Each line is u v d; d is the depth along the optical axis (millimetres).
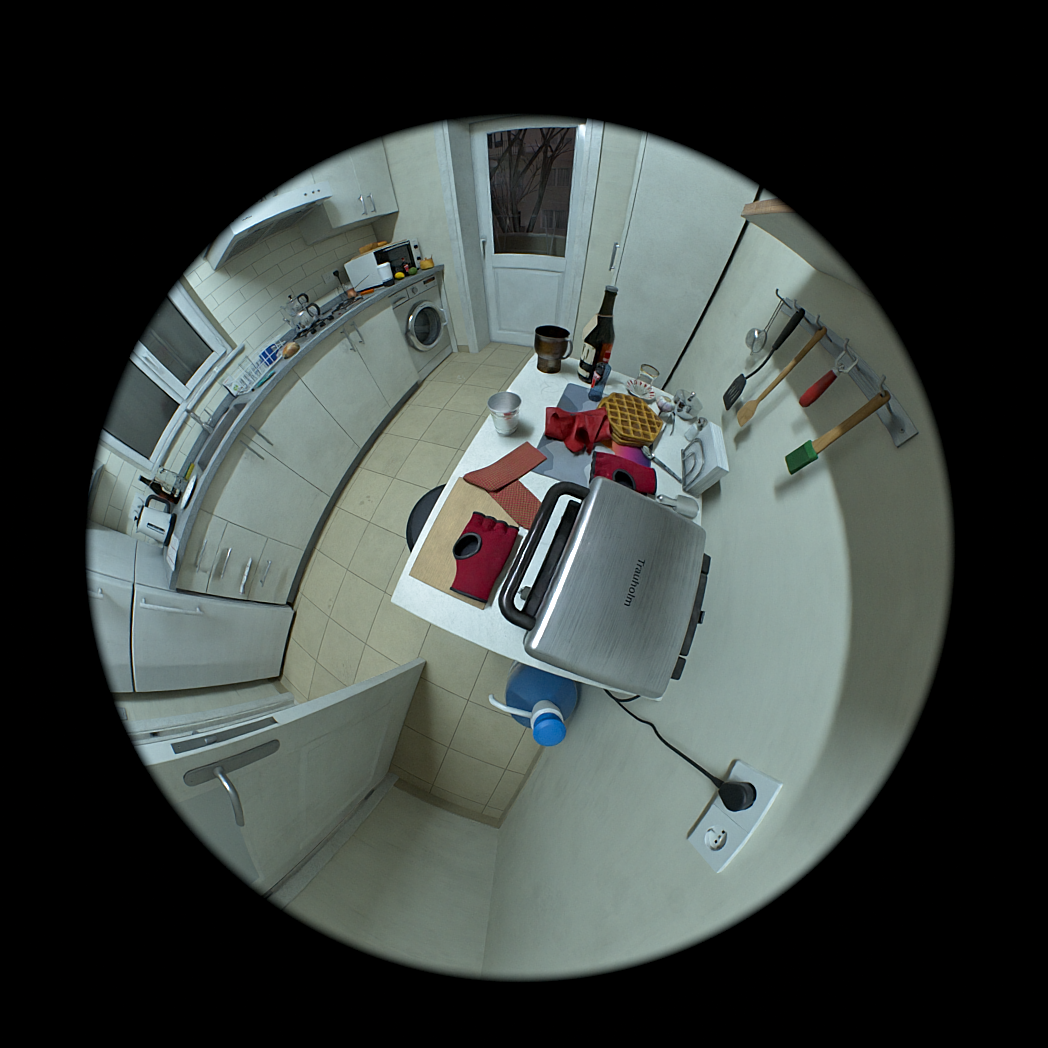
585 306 1054
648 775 285
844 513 115
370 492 1327
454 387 1581
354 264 572
